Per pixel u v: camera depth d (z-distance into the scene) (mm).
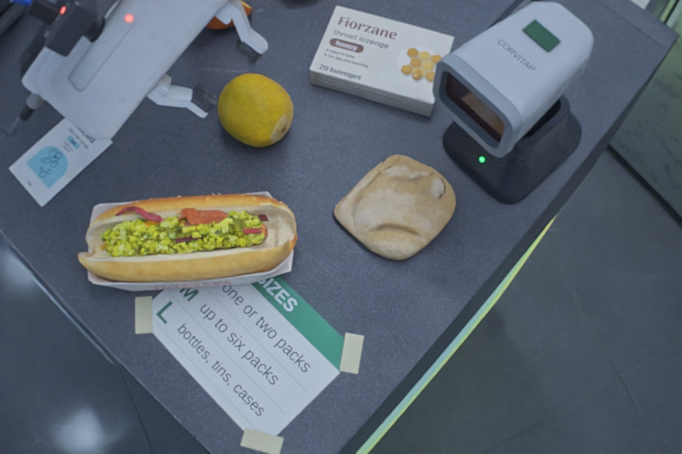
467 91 462
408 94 614
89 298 571
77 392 1523
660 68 1392
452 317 566
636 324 1581
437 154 619
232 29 669
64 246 588
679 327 1577
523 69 445
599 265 1634
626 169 1727
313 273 580
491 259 584
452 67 444
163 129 629
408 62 626
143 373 549
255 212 553
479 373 1543
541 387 1530
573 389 1527
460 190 607
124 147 623
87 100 498
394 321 565
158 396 542
